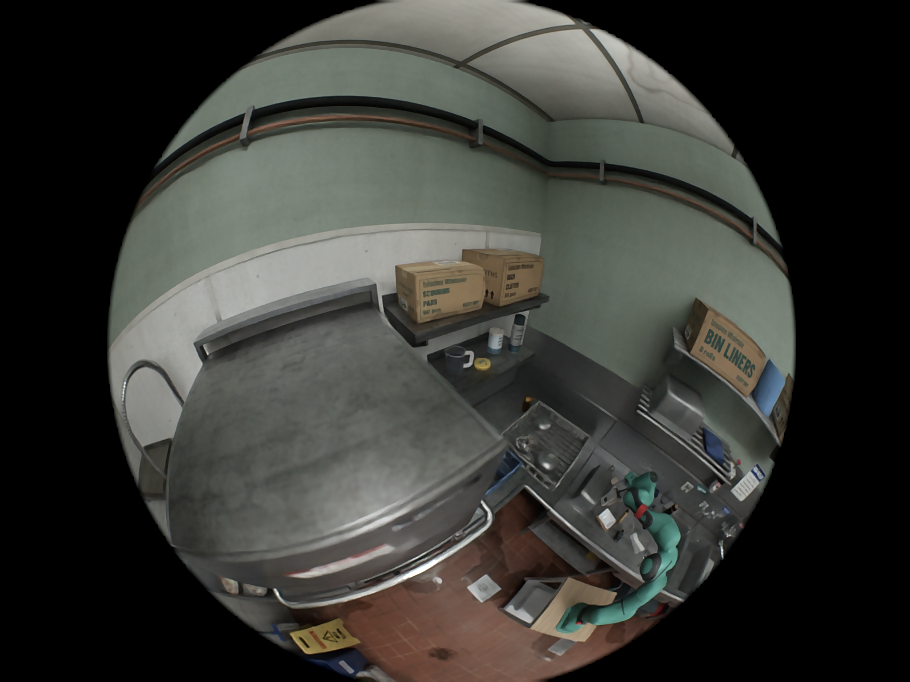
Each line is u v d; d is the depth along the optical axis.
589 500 0.798
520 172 0.878
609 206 0.780
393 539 0.212
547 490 0.976
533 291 0.942
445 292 0.661
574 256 1.085
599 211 0.842
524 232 1.104
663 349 0.757
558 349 1.390
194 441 0.146
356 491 0.188
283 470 0.185
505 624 0.539
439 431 0.273
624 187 0.654
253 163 0.272
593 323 1.114
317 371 0.362
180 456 0.102
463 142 0.640
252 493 0.139
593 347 1.153
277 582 0.107
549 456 1.100
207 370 0.306
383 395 0.325
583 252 1.026
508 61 0.280
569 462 1.121
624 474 0.946
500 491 1.001
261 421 0.239
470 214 0.852
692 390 0.554
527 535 1.286
